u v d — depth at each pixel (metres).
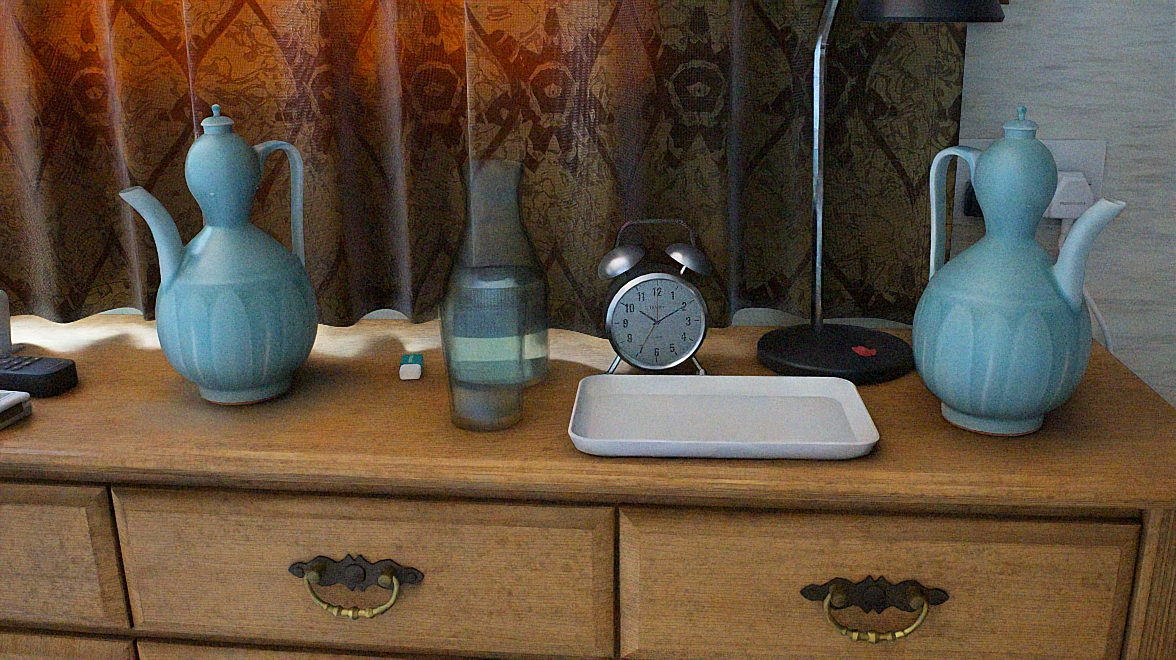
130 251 1.109
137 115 1.033
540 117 0.992
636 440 0.796
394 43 0.992
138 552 0.876
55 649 0.919
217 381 0.896
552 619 0.853
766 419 0.870
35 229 1.067
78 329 1.154
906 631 0.808
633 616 0.848
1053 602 0.805
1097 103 1.057
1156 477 0.760
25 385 0.942
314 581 0.844
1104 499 0.758
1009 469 0.778
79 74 1.059
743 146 1.048
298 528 0.853
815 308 1.033
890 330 1.118
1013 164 0.790
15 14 0.994
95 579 0.889
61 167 1.050
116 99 1.027
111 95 1.063
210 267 0.876
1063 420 0.869
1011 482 0.768
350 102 1.034
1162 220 1.083
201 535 0.865
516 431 0.861
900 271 1.035
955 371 0.814
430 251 1.059
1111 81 1.049
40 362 0.968
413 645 0.882
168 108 1.055
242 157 0.883
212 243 0.889
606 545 0.835
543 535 0.832
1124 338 1.123
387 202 1.082
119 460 0.832
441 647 0.880
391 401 0.930
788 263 1.071
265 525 0.855
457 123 1.050
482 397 0.938
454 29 1.025
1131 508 0.796
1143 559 0.790
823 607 0.826
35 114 1.018
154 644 0.912
